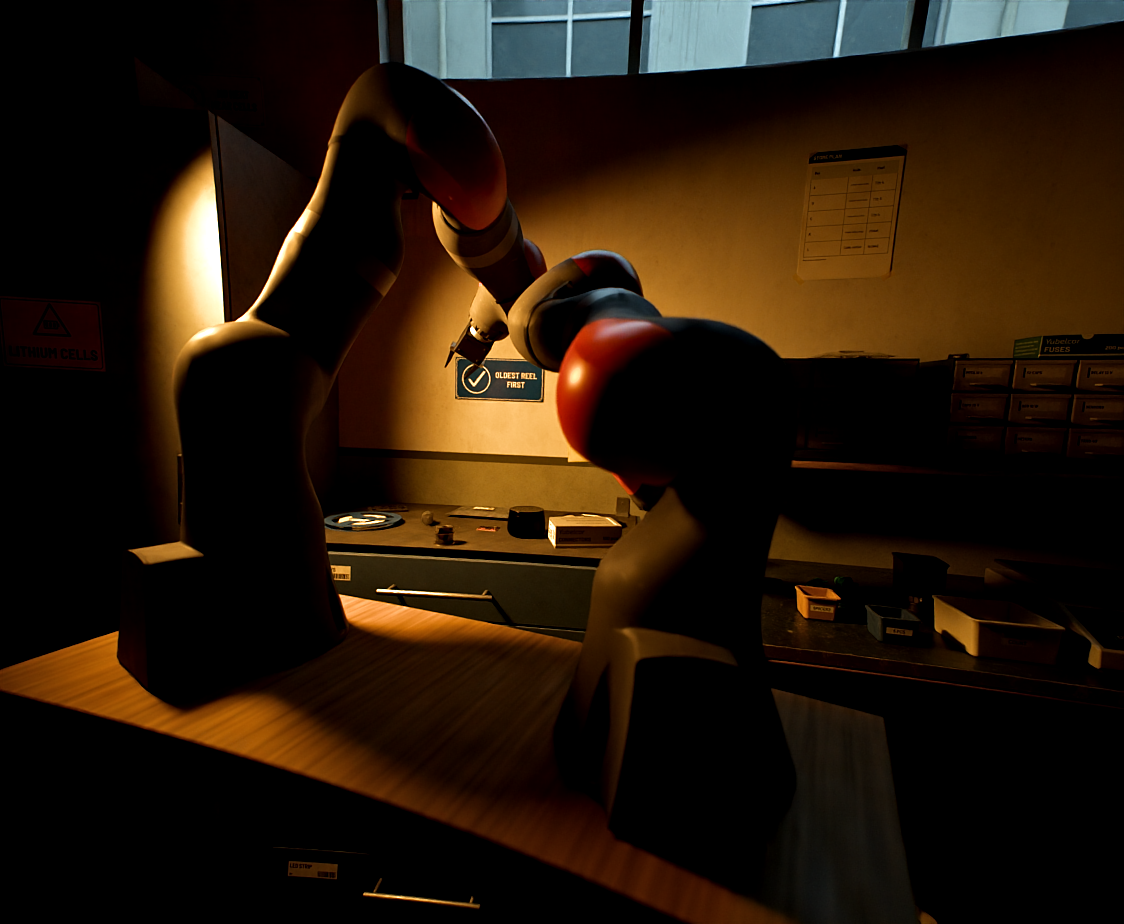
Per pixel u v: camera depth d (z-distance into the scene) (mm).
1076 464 1408
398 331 1796
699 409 549
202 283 1340
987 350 1606
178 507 1383
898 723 1114
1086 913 1422
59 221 1364
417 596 1271
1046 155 1556
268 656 822
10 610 1464
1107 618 1152
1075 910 1452
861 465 1467
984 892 1553
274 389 796
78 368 1391
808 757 673
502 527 1522
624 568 611
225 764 661
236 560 823
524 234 1722
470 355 1369
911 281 1611
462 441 1803
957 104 1568
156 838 1471
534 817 561
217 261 1331
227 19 1773
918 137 1583
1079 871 1498
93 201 1350
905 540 1671
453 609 1309
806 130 1610
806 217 1626
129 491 1406
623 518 1683
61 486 1423
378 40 1726
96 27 1821
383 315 1797
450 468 1815
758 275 1654
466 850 550
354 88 877
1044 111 1550
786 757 618
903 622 1143
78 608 1445
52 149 1350
